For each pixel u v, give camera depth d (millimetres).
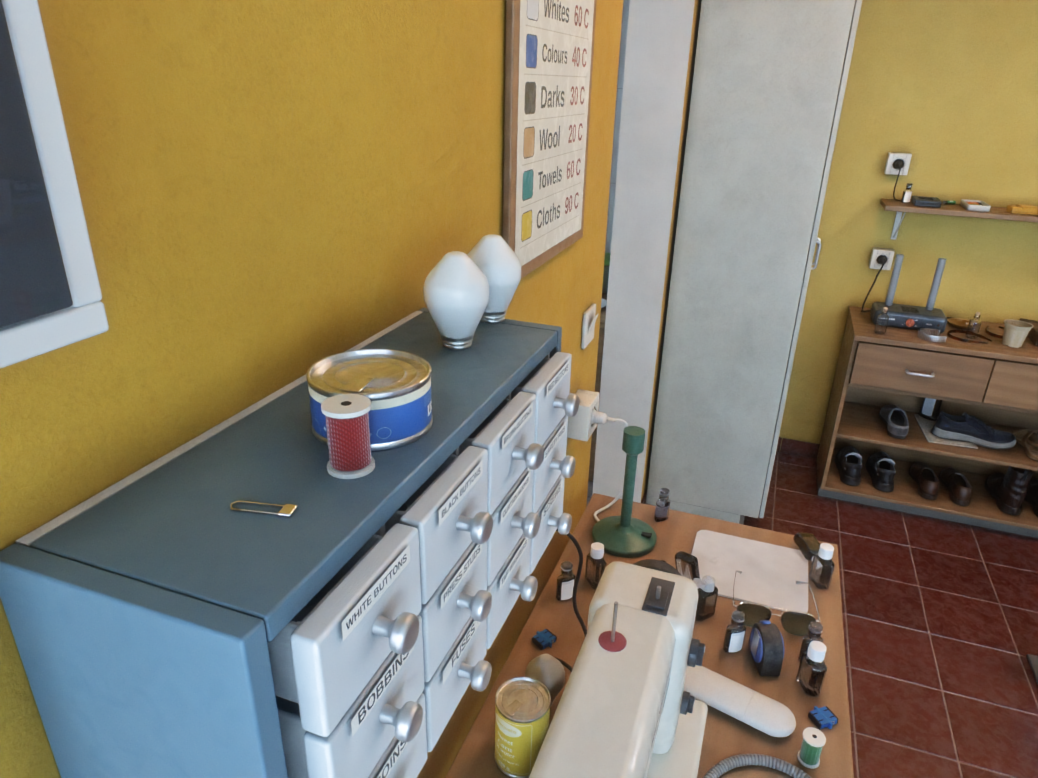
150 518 399
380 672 411
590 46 1166
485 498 533
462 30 763
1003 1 2549
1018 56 2592
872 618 2384
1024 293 2861
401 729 407
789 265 2387
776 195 2321
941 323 2753
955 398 2692
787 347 2490
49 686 389
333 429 433
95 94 380
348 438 434
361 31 593
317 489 431
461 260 628
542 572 1492
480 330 711
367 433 443
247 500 418
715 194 2384
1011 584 2570
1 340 268
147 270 429
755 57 2197
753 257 2417
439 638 490
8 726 391
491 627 600
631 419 2732
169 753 372
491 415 623
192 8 430
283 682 375
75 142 373
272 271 536
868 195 2922
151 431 452
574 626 1230
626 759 660
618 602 859
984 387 2643
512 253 710
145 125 412
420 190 732
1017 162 2710
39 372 375
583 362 1536
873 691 2095
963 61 2652
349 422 430
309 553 374
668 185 2367
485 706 1068
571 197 1203
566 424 734
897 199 2891
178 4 420
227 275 493
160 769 381
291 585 350
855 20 2077
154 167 422
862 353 2746
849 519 2928
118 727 380
